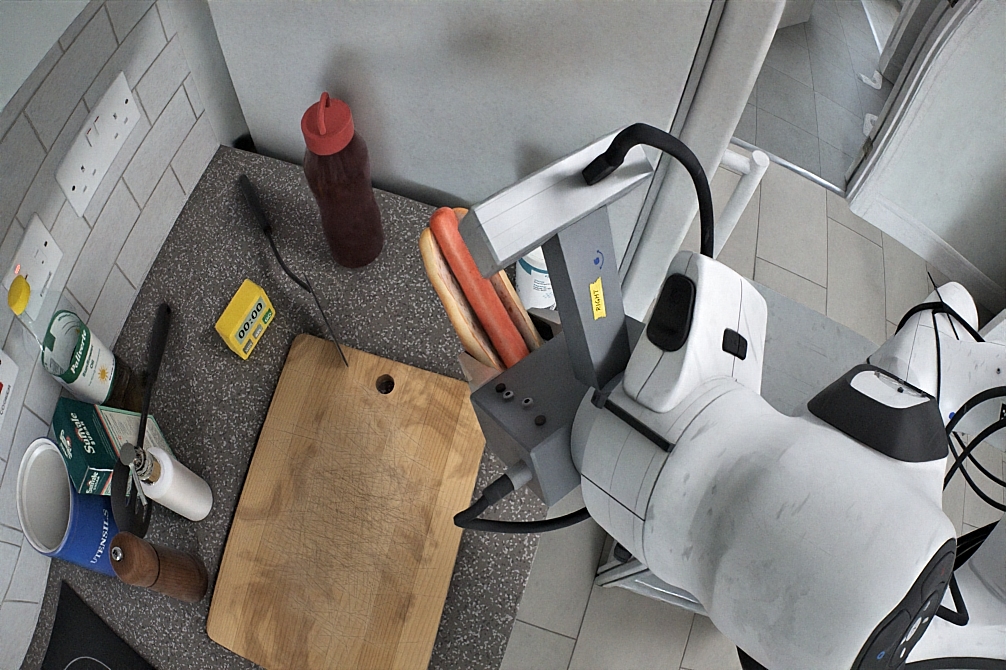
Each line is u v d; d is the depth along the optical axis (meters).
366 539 0.602
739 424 0.224
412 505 0.618
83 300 0.604
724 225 0.704
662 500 0.227
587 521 1.522
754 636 0.183
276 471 0.625
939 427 0.210
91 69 0.477
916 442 0.195
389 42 0.600
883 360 0.547
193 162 0.773
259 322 0.688
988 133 1.267
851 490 0.172
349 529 0.605
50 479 0.520
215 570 0.594
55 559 0.567
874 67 2.391
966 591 0.244
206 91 0.753
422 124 0.699
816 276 1.835
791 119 2.123
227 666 0.551
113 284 0.665
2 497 0.460
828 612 0.155
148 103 0.622
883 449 0.196
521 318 0.411
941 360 0.482
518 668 1.373
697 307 0.248
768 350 0.921
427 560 0.596
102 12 0.448
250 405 0.671
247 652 0.545
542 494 0.306
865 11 2.661
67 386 0.522
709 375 0.251
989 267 1.683
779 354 0.919
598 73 0.546
